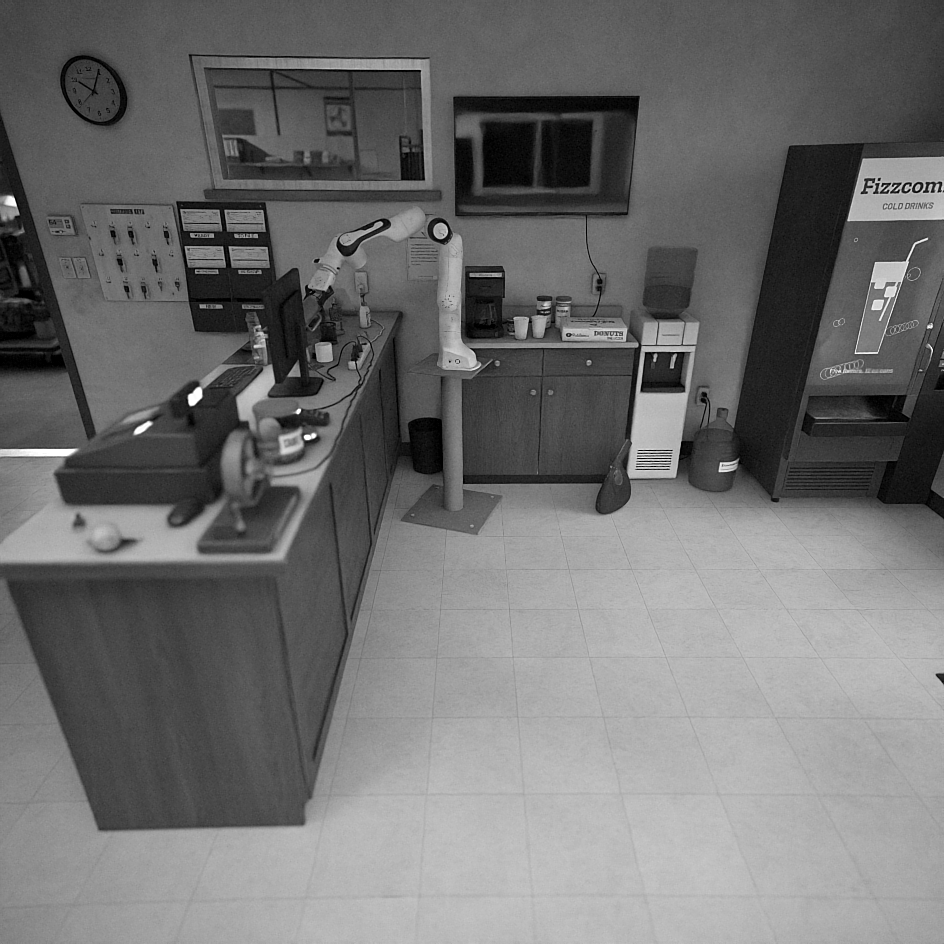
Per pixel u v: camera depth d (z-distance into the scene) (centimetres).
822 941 168.6
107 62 336.5
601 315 391.3
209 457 177.6
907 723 231.4
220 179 363.9
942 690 245.6
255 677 170.2
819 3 327.8
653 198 365.3
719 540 338.6
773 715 233.9
